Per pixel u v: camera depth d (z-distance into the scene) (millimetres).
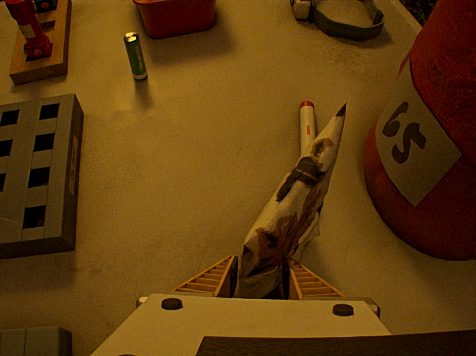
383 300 318
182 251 338
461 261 340
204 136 412
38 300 305
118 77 461
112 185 374
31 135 361
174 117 426
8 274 316
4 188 326
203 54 489
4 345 256
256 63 483
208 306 105
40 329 265
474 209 256
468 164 234
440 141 249
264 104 442
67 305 305
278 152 404
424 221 302
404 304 316
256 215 362
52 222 309
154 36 496
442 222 289
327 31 519
